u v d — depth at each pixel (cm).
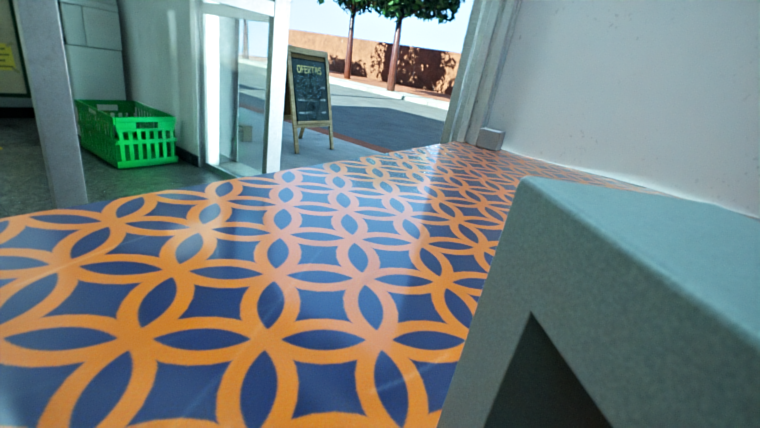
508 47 65.9
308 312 17.1
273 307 17.0
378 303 18.6
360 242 24.6
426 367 15.1
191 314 15.7
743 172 53.1
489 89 66.1
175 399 12.0
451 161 53.6
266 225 24.6
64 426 10.6
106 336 13.9
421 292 20.2
